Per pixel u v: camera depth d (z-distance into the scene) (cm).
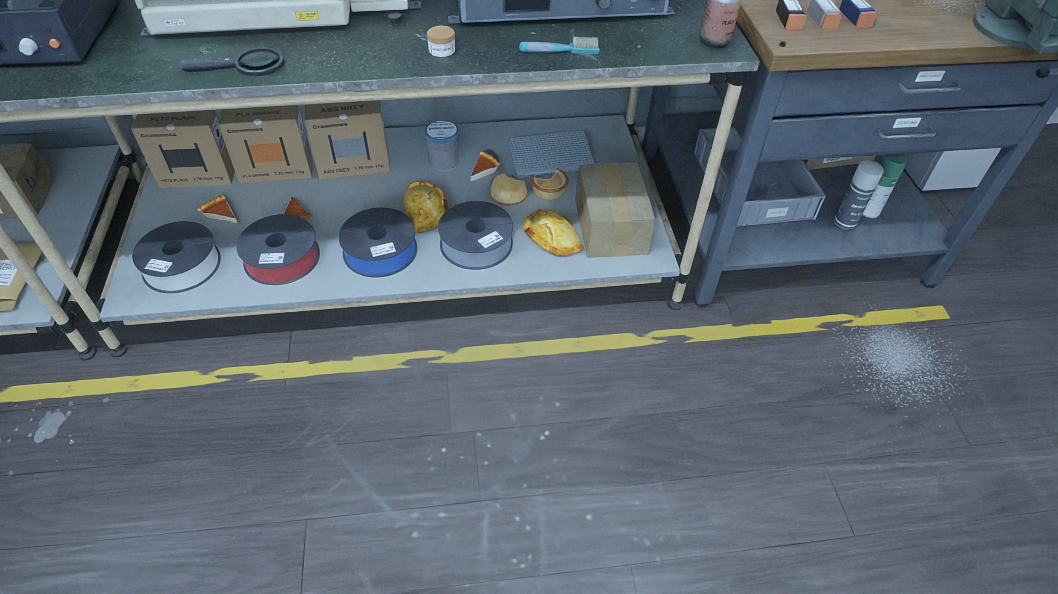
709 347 193.5
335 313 198.4
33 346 188.6
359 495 163.4
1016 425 179.3
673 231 223.0
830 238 199.8
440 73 137.6
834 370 189.4
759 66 155.8
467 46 144.3
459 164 217.1
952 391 185.7
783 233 200.7
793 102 152.6
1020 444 175.7
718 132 157.3
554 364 188.7
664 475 168.4
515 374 186.3
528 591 150.1
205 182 207.3
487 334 194.8
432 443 172.6
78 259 190.1
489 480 166.6
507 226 190.1
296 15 142.9
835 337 196.7
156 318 178.9
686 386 185.0
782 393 184.2
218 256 189.2
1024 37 145.2
